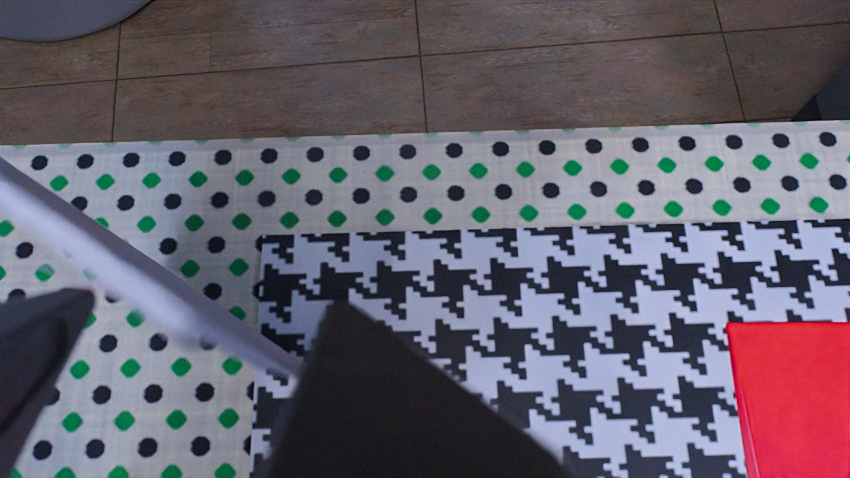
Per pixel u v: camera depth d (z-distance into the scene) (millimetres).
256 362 72
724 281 288
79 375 285
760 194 304
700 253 293
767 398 271
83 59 1206
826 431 266
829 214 300
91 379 284
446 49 1198
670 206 303
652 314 285
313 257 296
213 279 297
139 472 272
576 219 302
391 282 291
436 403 73
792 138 312
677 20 1207
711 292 287
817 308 284
